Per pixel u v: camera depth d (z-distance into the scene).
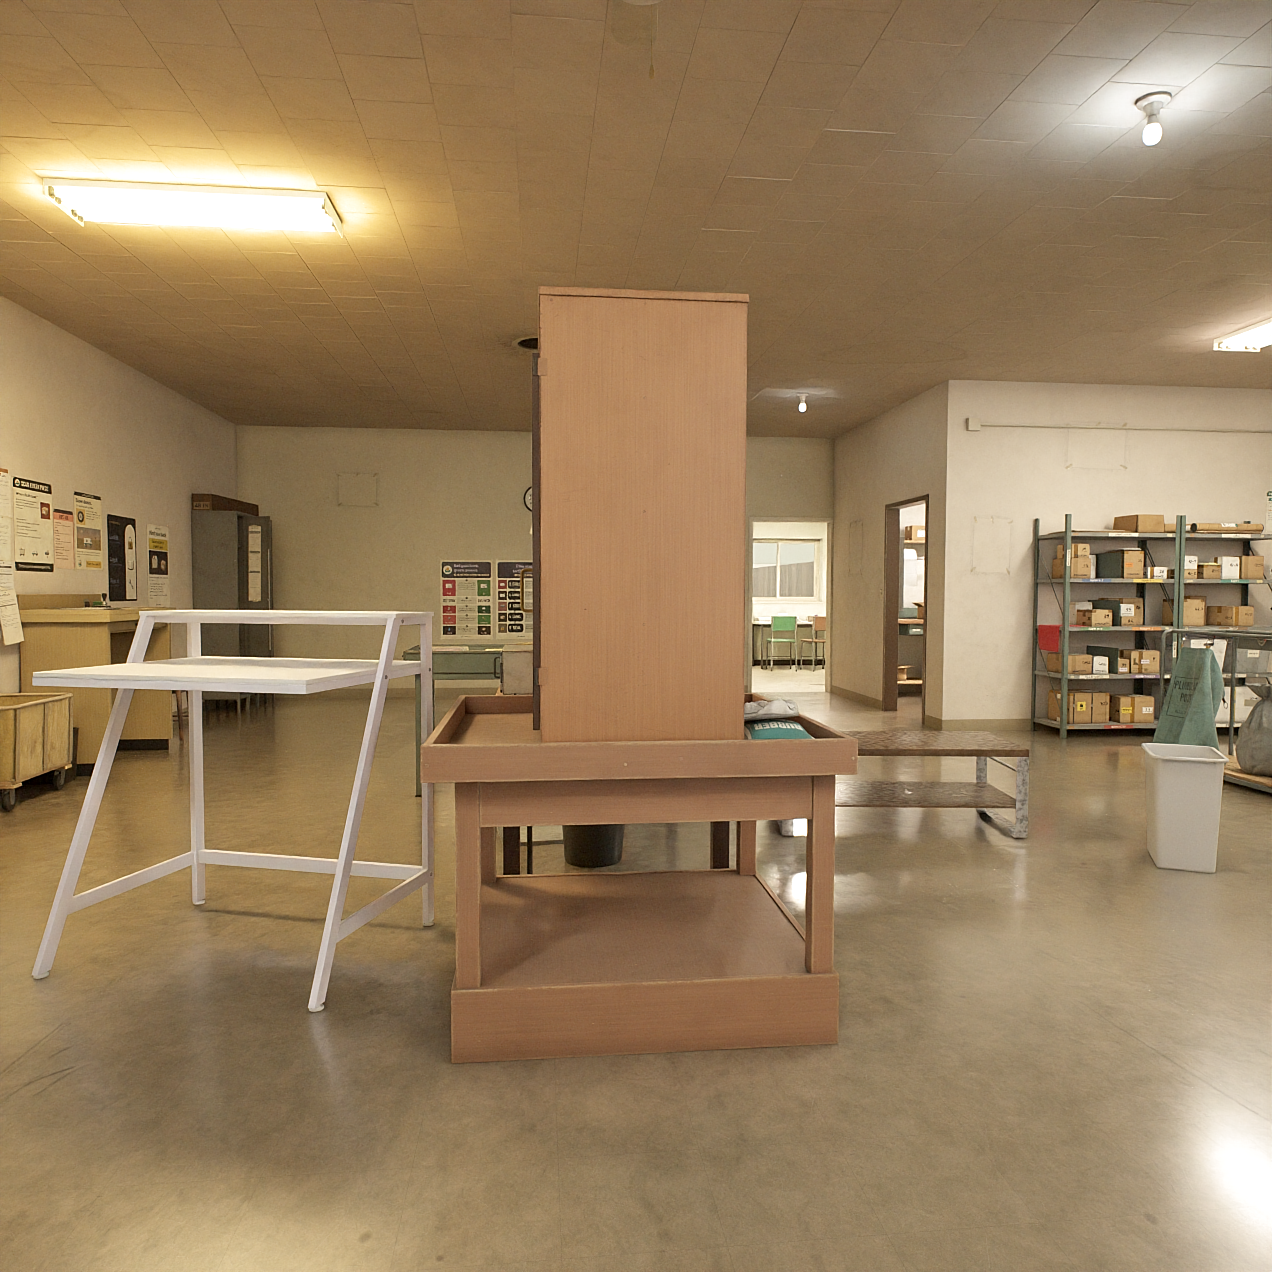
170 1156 2.004
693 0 2.913
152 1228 1.778
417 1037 2.542
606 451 2.480
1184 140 3.803
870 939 3.271
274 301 5.952
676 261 5.211
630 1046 2.449
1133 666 7.957
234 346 7.050
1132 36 3.093
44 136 3.798
